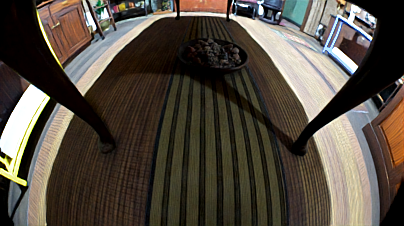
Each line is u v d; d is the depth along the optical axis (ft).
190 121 1.716
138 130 1.626
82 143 1.428
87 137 1.499
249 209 1.028
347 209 0.621
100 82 2.306
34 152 1.110
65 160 1.207
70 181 1.037
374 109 2.088
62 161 1.183
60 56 2.664
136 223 0.912
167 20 5.431
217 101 1.941
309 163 1.283
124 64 2.698
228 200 1.110
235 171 1.309
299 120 1.745
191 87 2.124
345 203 0.709
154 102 1.934
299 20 9.098
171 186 1.203
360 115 1.842
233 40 3.561
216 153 1.447
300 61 3.190
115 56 3.040
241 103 1.925
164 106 1.869
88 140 1.471
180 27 4.421
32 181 0.738
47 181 0.892
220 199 1.121
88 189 1.044
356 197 0.657
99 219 0.841
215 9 6.984
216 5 6.746
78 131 1.546
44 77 0.422
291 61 3.070
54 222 0.530
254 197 1.108
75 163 1.218
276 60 2.967
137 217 0.958
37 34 0.249
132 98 1.988
